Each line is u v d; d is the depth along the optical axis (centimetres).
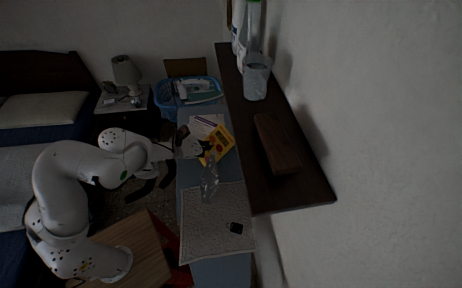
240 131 43.0
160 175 187.3
